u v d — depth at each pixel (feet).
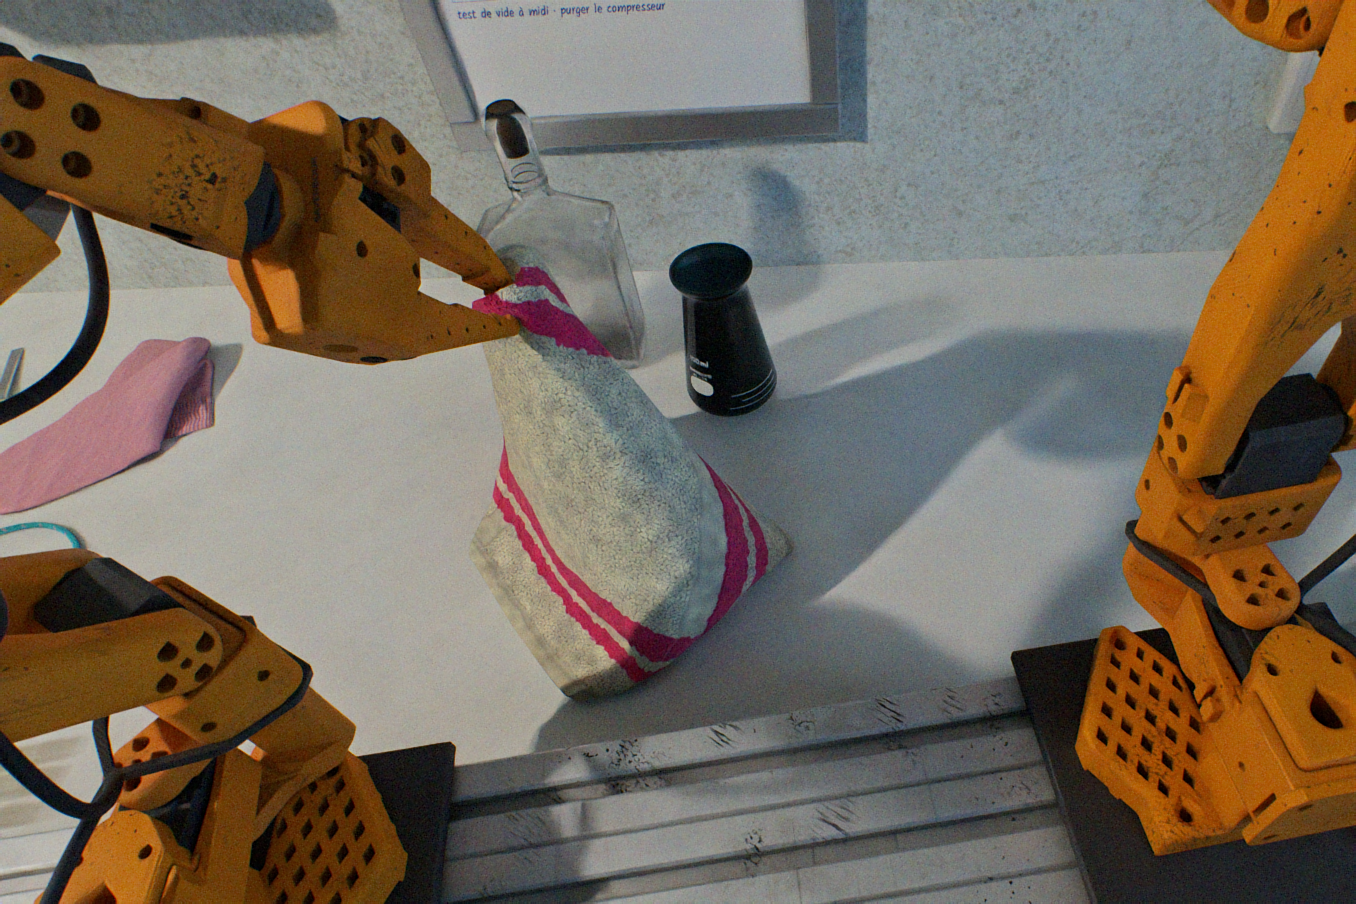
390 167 0.833
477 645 1.421
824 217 1.857
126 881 0.829
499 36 1.560
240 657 0.852
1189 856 0.999
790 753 1.153
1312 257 0.641
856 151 1.733
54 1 1.562
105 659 0.720
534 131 1.689
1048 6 1.502
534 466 1.250
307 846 1.022
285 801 1.044
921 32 1.545
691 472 1.262
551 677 1.348
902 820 1.067
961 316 1.818
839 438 1.637
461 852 1.083
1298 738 0.830
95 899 0.832
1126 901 0.975
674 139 1.691
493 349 1.133
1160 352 1.712
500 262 1.053
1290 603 0.906
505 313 1.069
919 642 1.366
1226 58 1.560
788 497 1.560
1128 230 1.853
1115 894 0.980
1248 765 0.882
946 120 1.674
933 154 1.731
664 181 1.803
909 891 1.020
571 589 1.398
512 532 1.519
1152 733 1.029
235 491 1.668
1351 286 0.672
